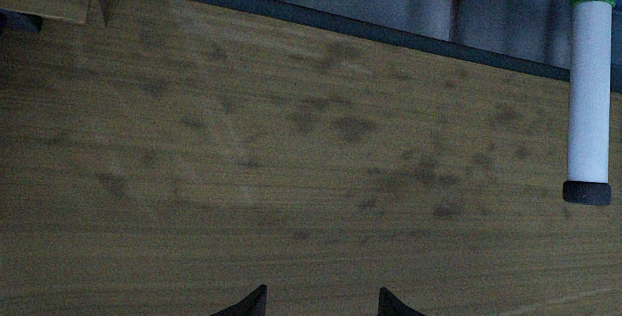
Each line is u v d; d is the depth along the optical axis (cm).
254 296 18.0
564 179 55.5
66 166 31.0
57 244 30.4
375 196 42.8
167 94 34.7
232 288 36.2
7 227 29.2
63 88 31.2
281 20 39.4
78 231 31.1
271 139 38.4
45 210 30.2
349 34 42.6
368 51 43.4
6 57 29.6
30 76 30.2
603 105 37.7
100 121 32.3
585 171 37.1
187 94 35.4
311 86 40.4
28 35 30.3
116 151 32.7
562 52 70.2
